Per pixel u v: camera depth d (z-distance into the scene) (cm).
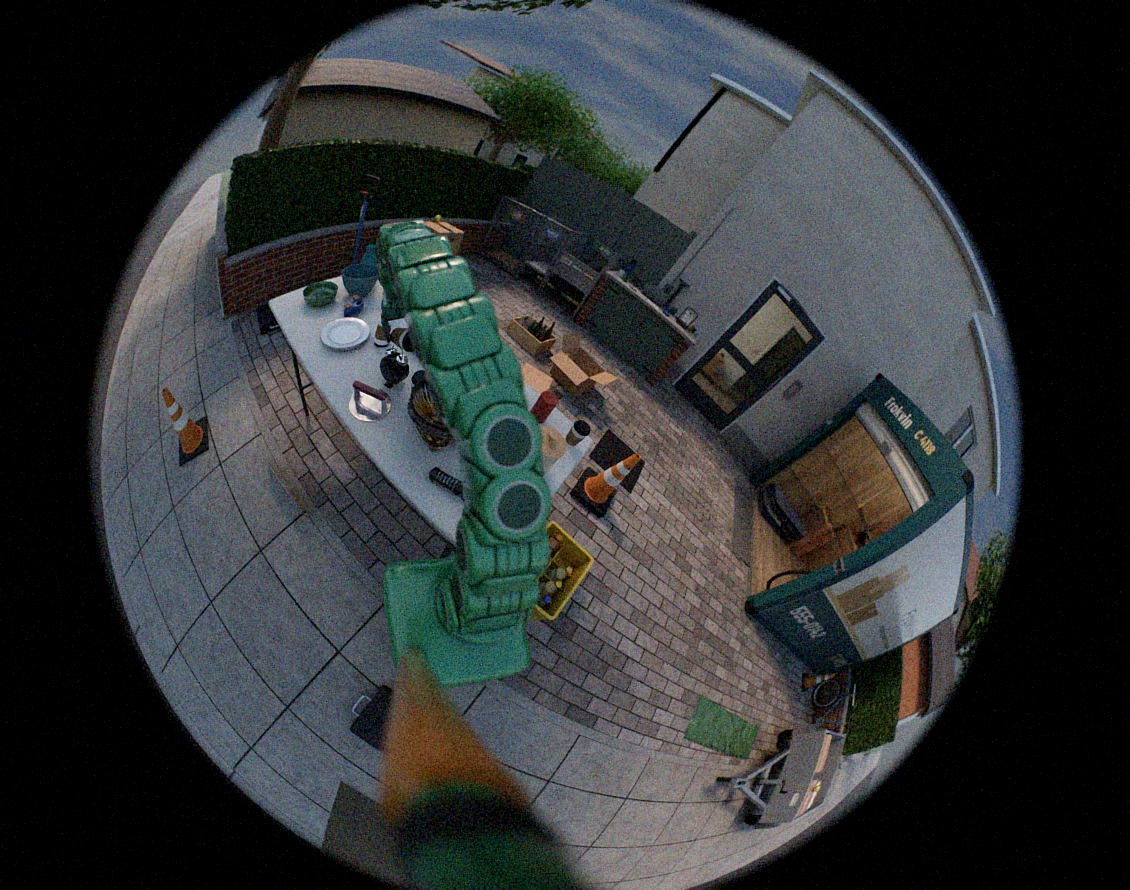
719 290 282.7
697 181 322.9
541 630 131.0
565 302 376.3
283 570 84.2
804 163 118.3
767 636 200.4
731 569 228.1
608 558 175.9
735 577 224.5
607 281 299.2
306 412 126.0
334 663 75.2
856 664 152.7
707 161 286.1
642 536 200.0
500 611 39.3
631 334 322.6
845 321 204.8
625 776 87.3
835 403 261.3
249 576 71.0
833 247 165.9
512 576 37.0
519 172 278.1
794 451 292.5
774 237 206.8
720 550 235.1
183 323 77.0
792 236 192.4
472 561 33.9
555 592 141.8
